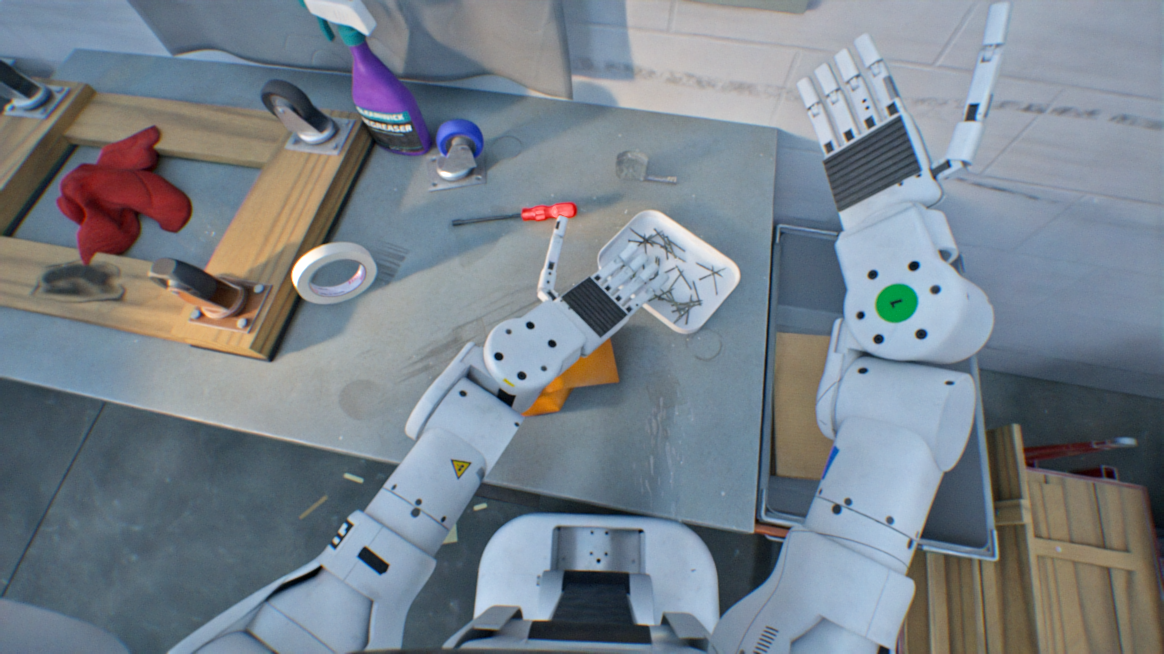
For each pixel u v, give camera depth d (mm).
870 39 440
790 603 352
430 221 830
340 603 391
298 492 1484
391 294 776
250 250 751
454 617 1349
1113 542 1185
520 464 670
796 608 347
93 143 891
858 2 683
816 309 1260
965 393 376
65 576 1391
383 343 743
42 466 1519
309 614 386
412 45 797
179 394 714
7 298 749
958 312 336
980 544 820
